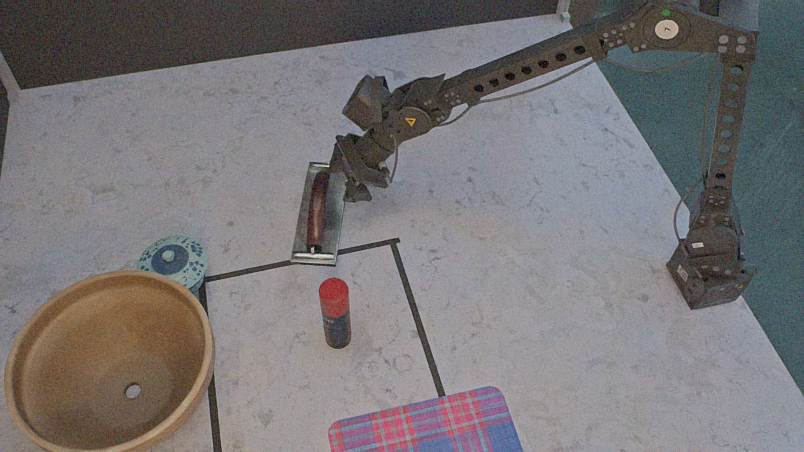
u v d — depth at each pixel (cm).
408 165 134.7
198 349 101.6
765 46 285.4
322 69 150.8
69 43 139.2
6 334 110.7
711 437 103.5
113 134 137.8
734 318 116.0
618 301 117.5
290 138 138.2
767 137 253.2
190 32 144.4
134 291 105.3
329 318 103.0
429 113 106.1
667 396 107.3
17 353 95.4
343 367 109.0
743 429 104.3
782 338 203.1
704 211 104.0
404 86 111.3
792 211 232.4
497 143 138.8
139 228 124.1
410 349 111.1
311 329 112.8
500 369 109.4
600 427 104.1
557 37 93.2
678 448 102.4
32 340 98.6
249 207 127.6
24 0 129.6
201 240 122.9
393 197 129.8
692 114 259.4
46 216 125.2
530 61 94.6
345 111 112.0
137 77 148.0
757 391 108.1
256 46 151.4
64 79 145.6
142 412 102.7
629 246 124.4
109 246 121.6
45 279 117.2
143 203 127.5
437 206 128.8
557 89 148.9
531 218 127.7
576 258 122.6
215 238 123.2
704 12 86.4
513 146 138.5
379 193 130.3
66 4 132.5
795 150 249.7
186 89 146.1
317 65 151.6
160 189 129.6
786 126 257.0
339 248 122.6
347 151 117.8
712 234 105.1
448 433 102.8
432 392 106.8
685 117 258.3
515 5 160.1
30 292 115.5
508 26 161.6
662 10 79.9
